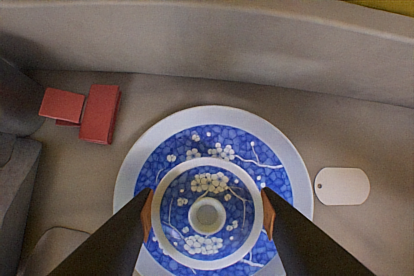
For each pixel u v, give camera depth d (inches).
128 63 6.60
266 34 4.82
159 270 5.67
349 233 6.22
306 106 7.08
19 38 5.41
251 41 5.13
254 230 4.73
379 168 6.67
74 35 5.30
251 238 4.68
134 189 6.25
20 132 6.30
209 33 5.01
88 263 2.72
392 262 6.01
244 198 4.73
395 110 7.13
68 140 6.73
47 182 6.42
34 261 5.45
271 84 7.05
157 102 7.03
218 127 6.68
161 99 7.06
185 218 4.45
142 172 6.36
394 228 6.25
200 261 4.59
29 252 5.93
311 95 7.17
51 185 6.41
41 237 5.71
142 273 5.32
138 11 4.44
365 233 6.22
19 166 6.46
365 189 6.47
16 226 5.31
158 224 4.73
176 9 4.34
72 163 6.57
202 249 4.43
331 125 6.96
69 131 6.79
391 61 4.90
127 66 6.79
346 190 6.46
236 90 7.16
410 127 7.01
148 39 5.40
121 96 7.07
